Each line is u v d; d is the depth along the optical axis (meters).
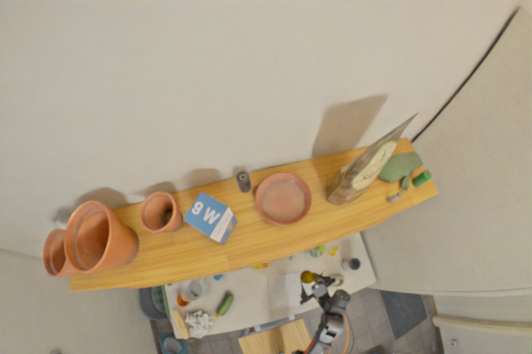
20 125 0.144
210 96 0.254
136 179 0.370
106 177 0.328
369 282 0.956
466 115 0.348
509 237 0.264
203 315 0.862
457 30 0.192
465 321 1.056
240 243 0.419
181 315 0.864
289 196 0.459
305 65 0.245
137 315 1.360
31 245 0.481
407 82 0.313
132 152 0.297
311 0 0.160
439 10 0.163
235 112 0.296
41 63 0.108
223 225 0.352
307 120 0.363
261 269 1.004
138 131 0.263
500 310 0.739
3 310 0.292
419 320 1.501
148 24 0.139
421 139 0.535
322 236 0.424
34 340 0.384
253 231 0.430
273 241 0.421
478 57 0.248
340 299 0.559
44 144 0.194
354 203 0.456
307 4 0.164
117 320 1.095
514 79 0.185
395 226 0.768
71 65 0.133
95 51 0.136
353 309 1.629
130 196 0.422
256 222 0.439
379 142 0.261
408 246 0.695
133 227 0.429
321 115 0.359
